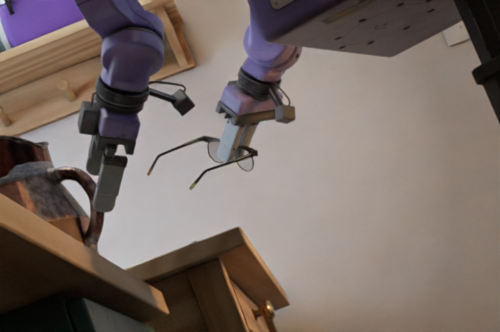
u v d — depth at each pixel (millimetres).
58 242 1115
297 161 2707
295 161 2708
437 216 2639
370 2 1575
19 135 2820
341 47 1716
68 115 2801
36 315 1268
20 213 1006
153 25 1762
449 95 2671
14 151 1971
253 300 2355
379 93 2697
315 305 2656
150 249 2734
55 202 1952
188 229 2726
